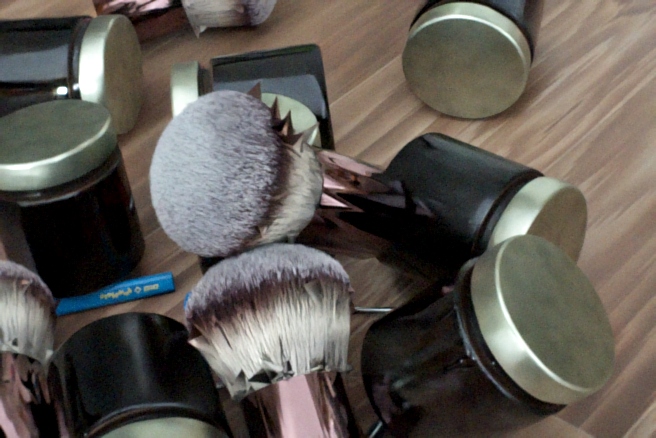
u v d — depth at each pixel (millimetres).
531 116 771
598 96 779
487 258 529
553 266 547
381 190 612
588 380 522
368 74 824
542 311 524
